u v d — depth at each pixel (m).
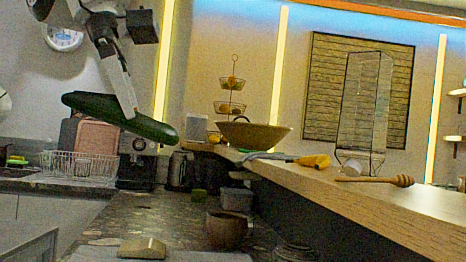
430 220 0.364
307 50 2.763
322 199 0.620
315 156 0.989
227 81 2.465
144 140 2.031
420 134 2.896
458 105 2.932
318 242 1.005
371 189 0.567
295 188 0.755
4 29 2.479
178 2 2.354
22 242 0.959
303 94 2.764
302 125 2.738
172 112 2.360
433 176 2.916
